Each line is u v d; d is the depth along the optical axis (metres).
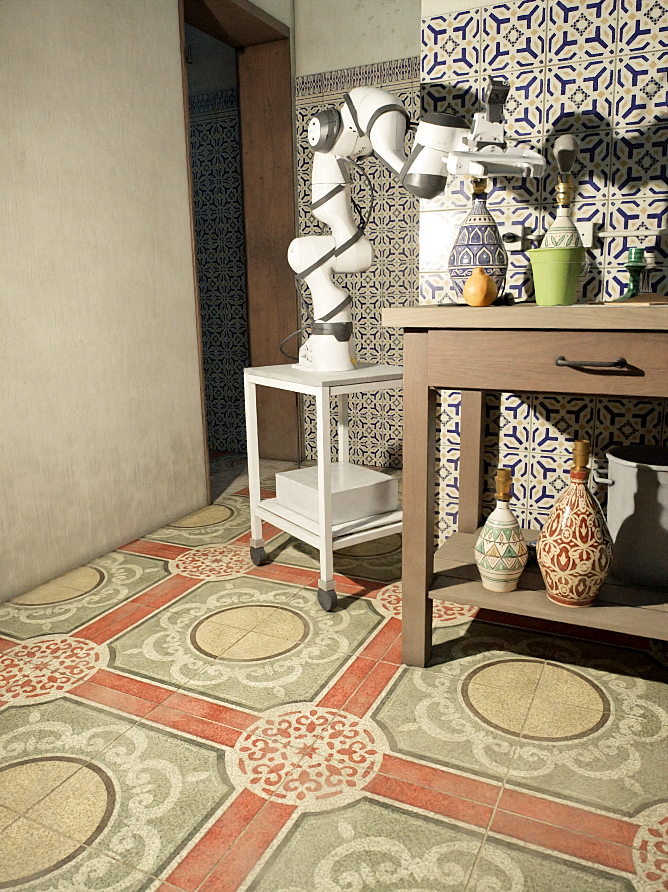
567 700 1.488
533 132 1.773
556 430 1.913
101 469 2.349
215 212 3.626
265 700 1.515
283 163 3.315
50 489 2.155
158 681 1.596
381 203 3.217
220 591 2.080
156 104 2.433
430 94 1.868
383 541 2.469
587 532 1.435
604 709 1.451
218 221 3.630
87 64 2.134
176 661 1.683
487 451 2.016
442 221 1.929
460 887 1.021
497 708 1.466
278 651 1.723
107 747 1.363
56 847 1.109
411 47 3.009
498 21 1.752
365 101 1.650
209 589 2.095
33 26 1.942
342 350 1.995
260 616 1.914
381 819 1.161
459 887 1.021
